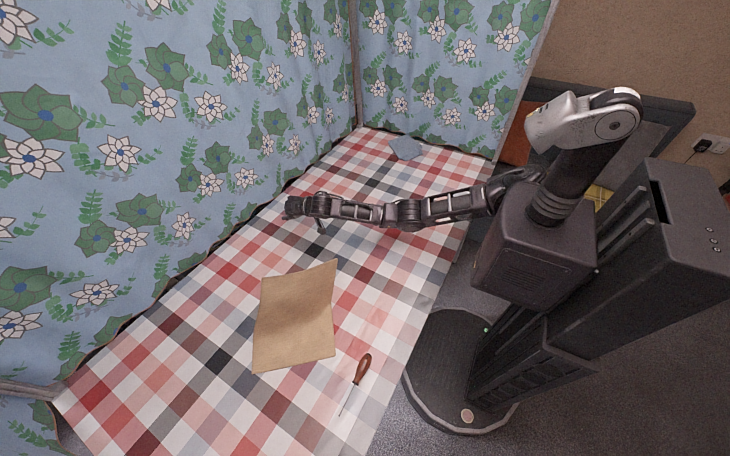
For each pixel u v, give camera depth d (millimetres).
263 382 650
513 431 1207
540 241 449
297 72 960
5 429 516
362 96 1336
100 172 583
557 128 351
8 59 433
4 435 507
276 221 997
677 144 1636
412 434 1210
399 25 1039
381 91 1277
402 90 1222
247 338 720
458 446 1178
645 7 1351
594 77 1626
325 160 1240
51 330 612
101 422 607
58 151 521
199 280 842
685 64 1409
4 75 435
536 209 459
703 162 1630
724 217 359
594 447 1163
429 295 787
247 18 739
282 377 656
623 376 1336
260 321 646
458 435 1136
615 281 410
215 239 932
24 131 479
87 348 697
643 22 1387
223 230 932
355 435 579
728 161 1571
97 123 562
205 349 705
